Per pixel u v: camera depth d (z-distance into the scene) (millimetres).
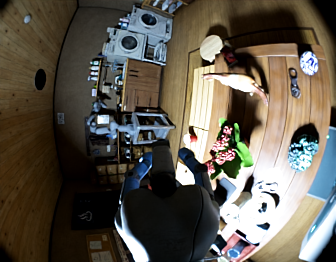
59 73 1626
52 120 1735
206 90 868
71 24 1345
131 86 2069
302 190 127
